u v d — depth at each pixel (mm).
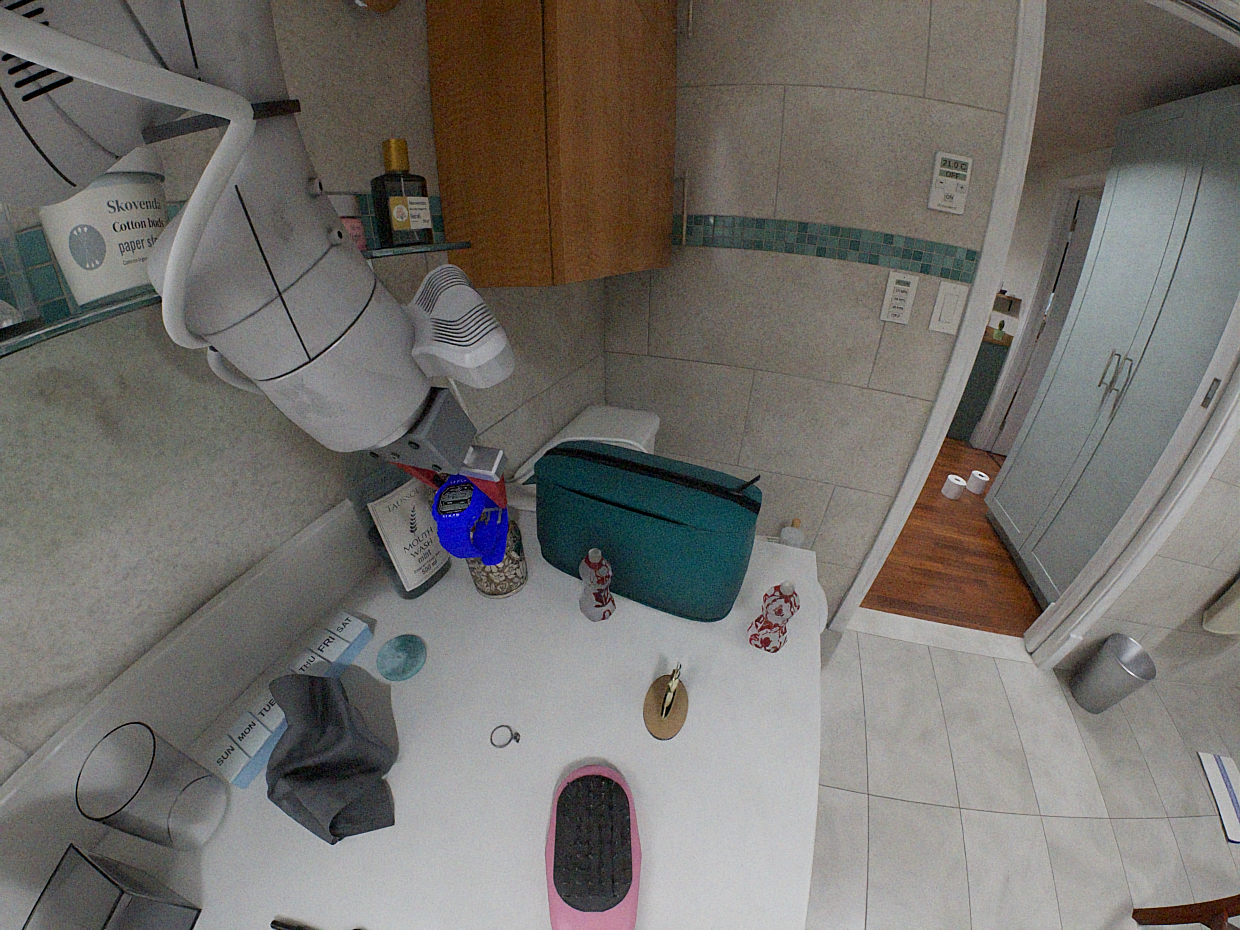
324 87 252
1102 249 947
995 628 1197
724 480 379
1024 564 1418
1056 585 1137
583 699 320
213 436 263
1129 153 696
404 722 291
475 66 330
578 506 381
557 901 178
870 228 696
